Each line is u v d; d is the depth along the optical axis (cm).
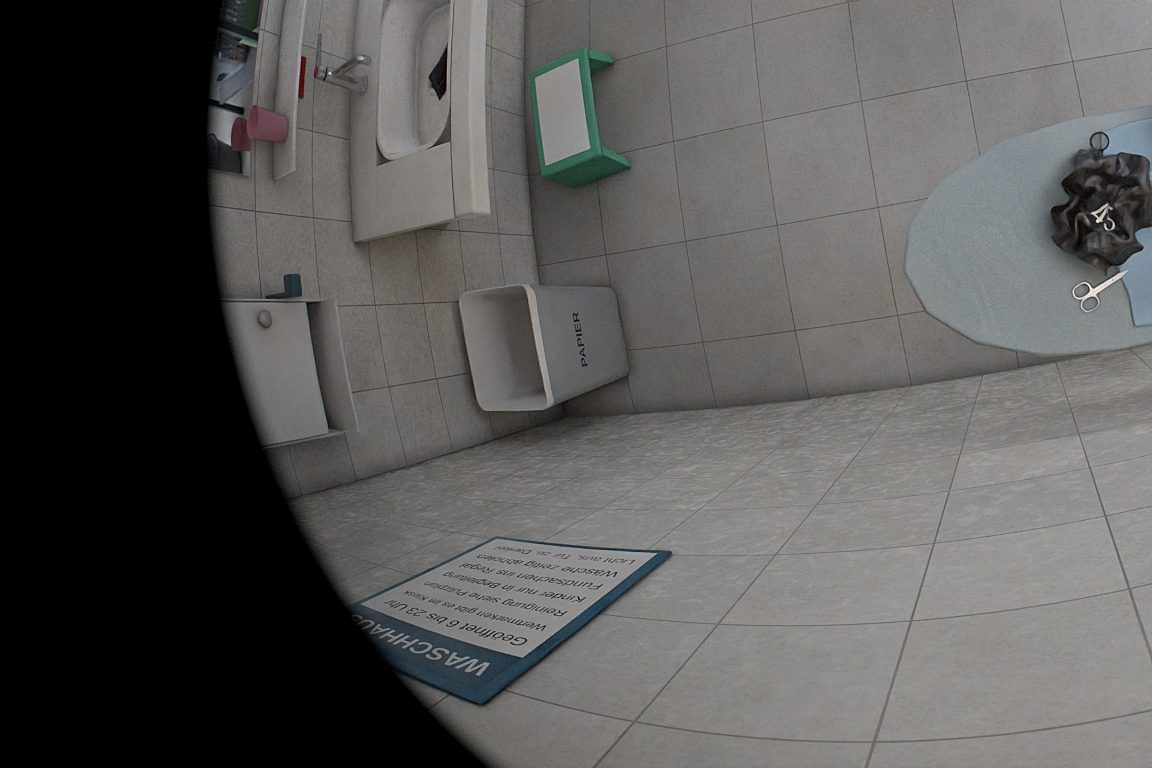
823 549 77.1
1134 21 206.9
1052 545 70.5
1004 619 54.7
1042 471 98.6
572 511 92.9
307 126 102.2
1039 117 203.7
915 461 114.9
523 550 70.7
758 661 48.7
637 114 205.1
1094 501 82.1
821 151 203.1
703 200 201.7
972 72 205.5
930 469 108.7
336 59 113.9
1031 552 69.5
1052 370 182.4
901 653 50.0
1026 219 110.7
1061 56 205.8
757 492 104.2
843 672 47.0
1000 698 41.5
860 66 206.0
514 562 65.8
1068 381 163.7
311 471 80.2
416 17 131.6
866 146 203.2
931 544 75.9
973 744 35.7
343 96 116.5
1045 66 205.5
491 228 177.5
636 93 205.9
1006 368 195.4
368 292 117.3
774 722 38.7
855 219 200.7
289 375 75.3
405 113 128.4
